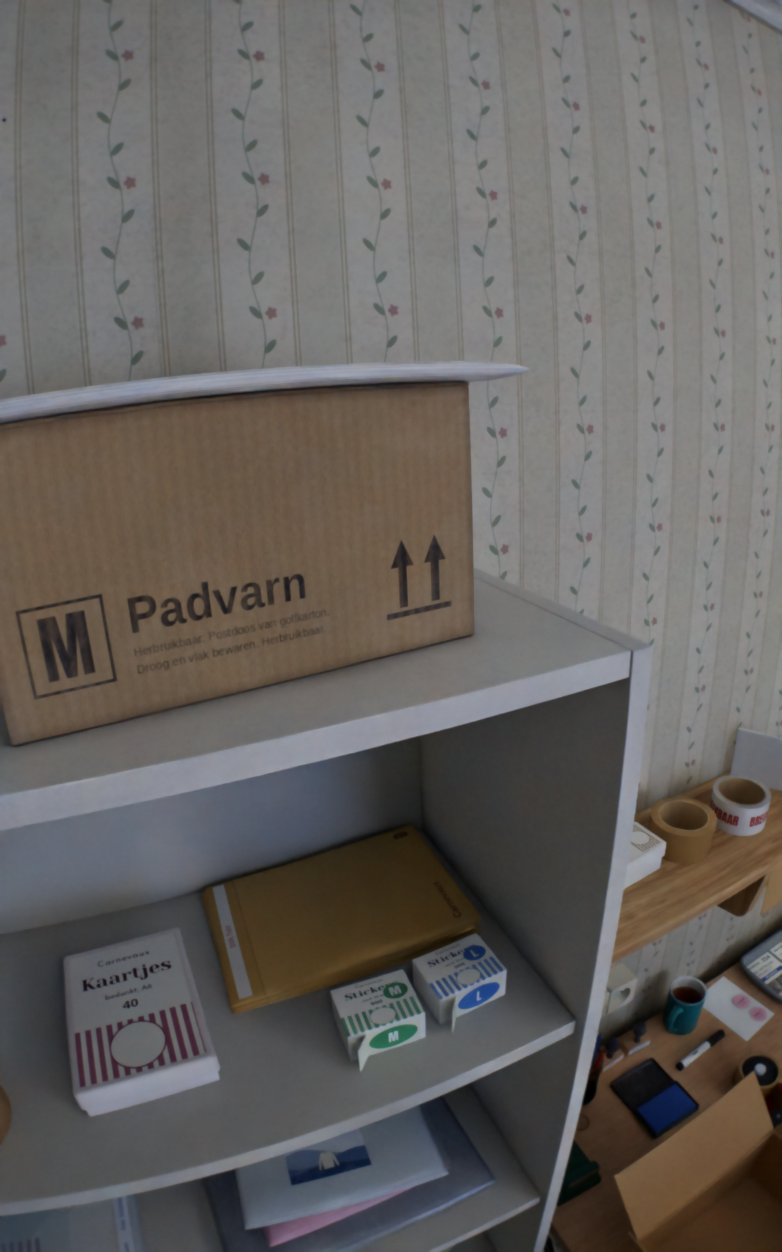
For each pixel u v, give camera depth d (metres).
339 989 0.535
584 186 0.696
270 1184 0.611
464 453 0.406
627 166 0.710
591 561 0.840
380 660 0.413
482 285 0.684
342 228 0.610
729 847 0.900
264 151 0.559
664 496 0.864
